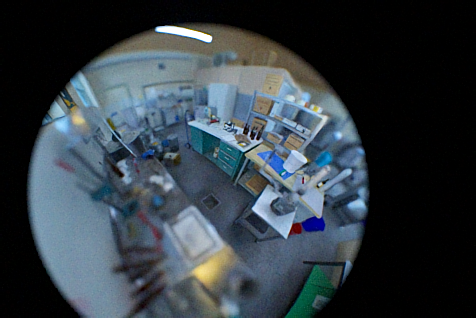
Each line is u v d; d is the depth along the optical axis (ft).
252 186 5.638
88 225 1.348
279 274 3.353
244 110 8.506
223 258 1.871
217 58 7.084
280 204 2.670
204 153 7.732
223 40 6.109
